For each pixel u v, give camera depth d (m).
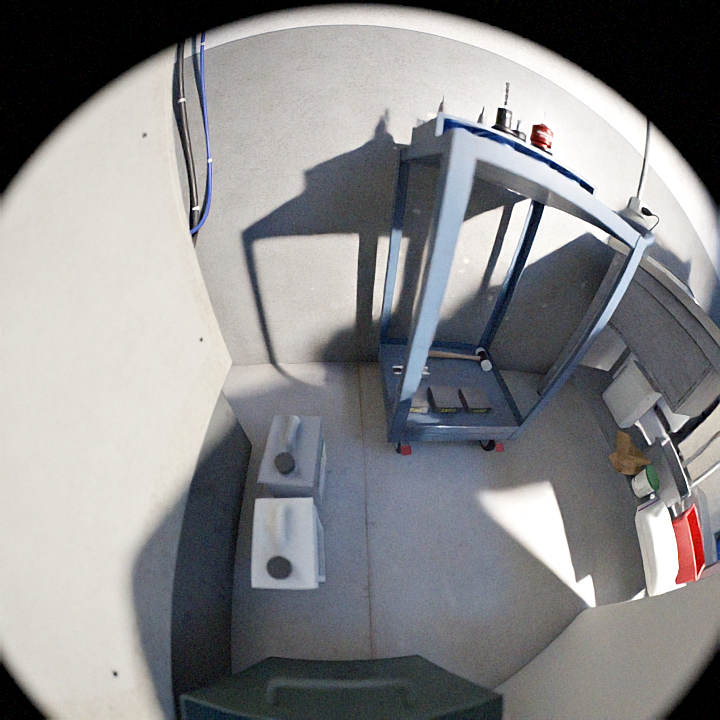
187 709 0.129
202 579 0.408
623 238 0.190
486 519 0.730
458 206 0.238
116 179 0.098
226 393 0.993
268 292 0.805
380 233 0.648
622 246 0.379
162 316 0.288
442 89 0.210
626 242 0.197
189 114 0.200
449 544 0.686
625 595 0.484
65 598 0.091
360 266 0.746
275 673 0.305
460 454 0.868
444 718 0.240
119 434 0.223
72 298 0.121
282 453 0.532
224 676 0.360
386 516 0.736
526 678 0.363
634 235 0.171
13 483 0.067
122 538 0.206
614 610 0.353
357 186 0.516
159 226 0.219
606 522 0.687
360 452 0.860
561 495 0.770
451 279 0.776
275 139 0.363
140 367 0.257
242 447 0.703
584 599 0.527
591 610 0.453
